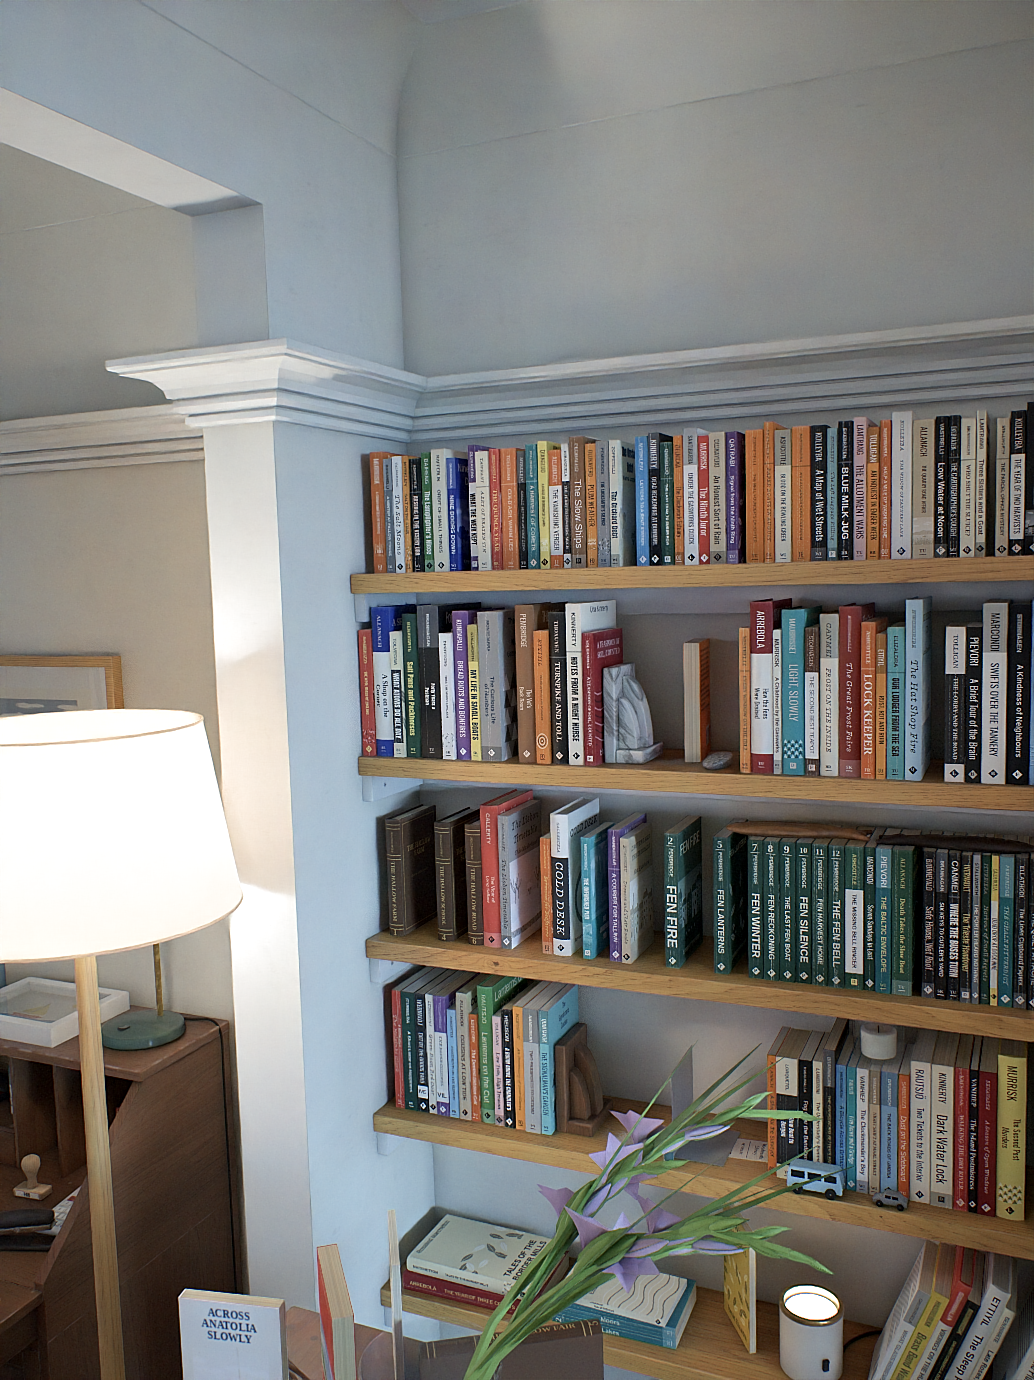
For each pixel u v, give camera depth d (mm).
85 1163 2230
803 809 1776
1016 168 1570
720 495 1612
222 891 1538
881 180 1639
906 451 1511
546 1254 1080
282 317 1654
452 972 1991
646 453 1650
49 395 2287
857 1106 1623
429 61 1829
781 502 1582
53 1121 2299
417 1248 1965
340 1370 1154
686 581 1608
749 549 1605
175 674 2233
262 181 1607
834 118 1656
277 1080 1756
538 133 1833
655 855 1879
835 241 1672
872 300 1660
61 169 2182
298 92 1677
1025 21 1545
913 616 1505
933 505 1506
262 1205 1793
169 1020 2186
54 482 2305
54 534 2319
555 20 1722
